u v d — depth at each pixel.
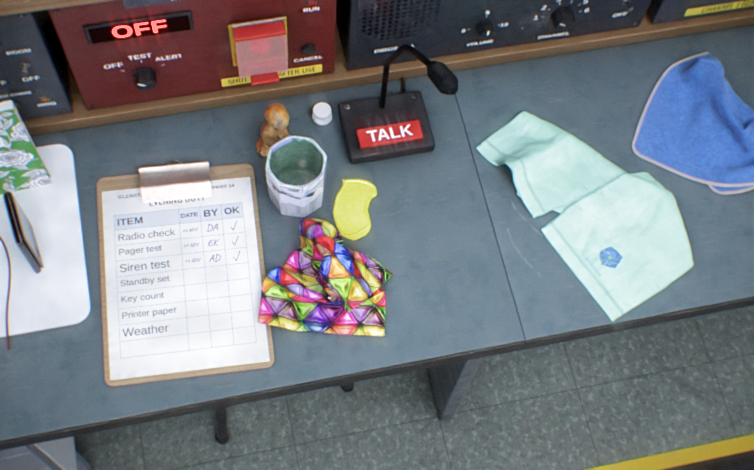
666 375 2.236
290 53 1.498
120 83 1.476
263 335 1.425
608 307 1.471
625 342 2.261
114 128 1.548
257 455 2.120
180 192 1.499
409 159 1.554
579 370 2.230
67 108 1.505
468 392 2.197
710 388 2.229
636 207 1.527
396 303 1.460
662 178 1.563
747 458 2.170
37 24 1.328
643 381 2.228
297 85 1.564
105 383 1.391
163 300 1.438
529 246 1.506
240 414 2.152
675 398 2.216
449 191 1.535
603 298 1.476
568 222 1.518
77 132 1.542
